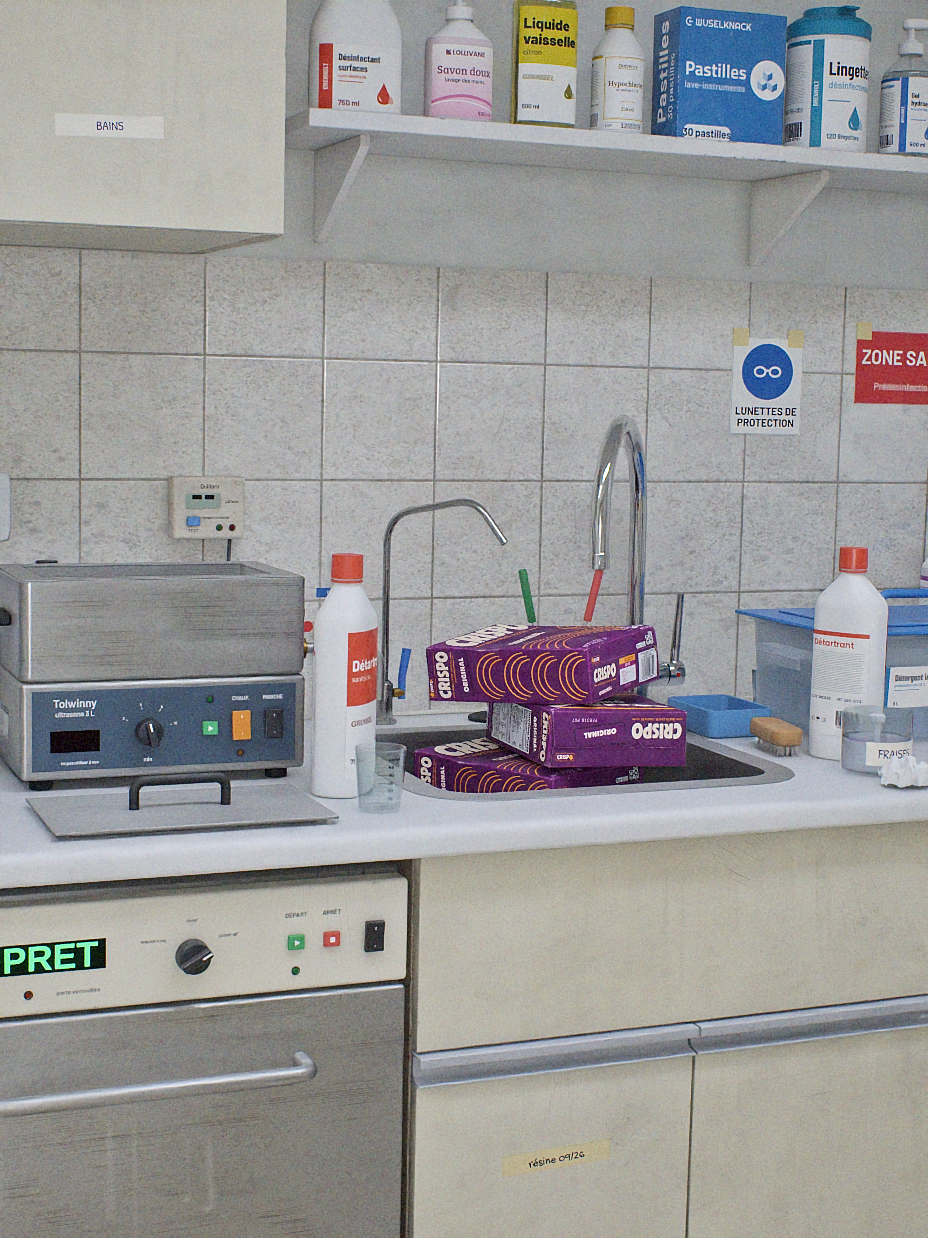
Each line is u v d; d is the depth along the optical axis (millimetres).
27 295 2251
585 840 1911
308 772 2102
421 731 2361
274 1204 1848
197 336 2332
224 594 2010
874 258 2681
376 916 1856
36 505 2283
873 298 2681
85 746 1971
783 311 2630
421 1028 1890
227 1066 1814
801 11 2595
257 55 1992
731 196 2587
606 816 1923
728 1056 2026
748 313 2610
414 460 2454
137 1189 1794
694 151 2315
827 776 2143
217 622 2011
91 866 1727
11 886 1703
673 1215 2024
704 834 1962
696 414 2598
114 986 1766
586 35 2483
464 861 1887
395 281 2418
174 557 2352
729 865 2001
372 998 1862
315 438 2402
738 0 2558
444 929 1888
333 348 2398
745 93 2413
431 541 2476
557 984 1941
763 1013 2047
